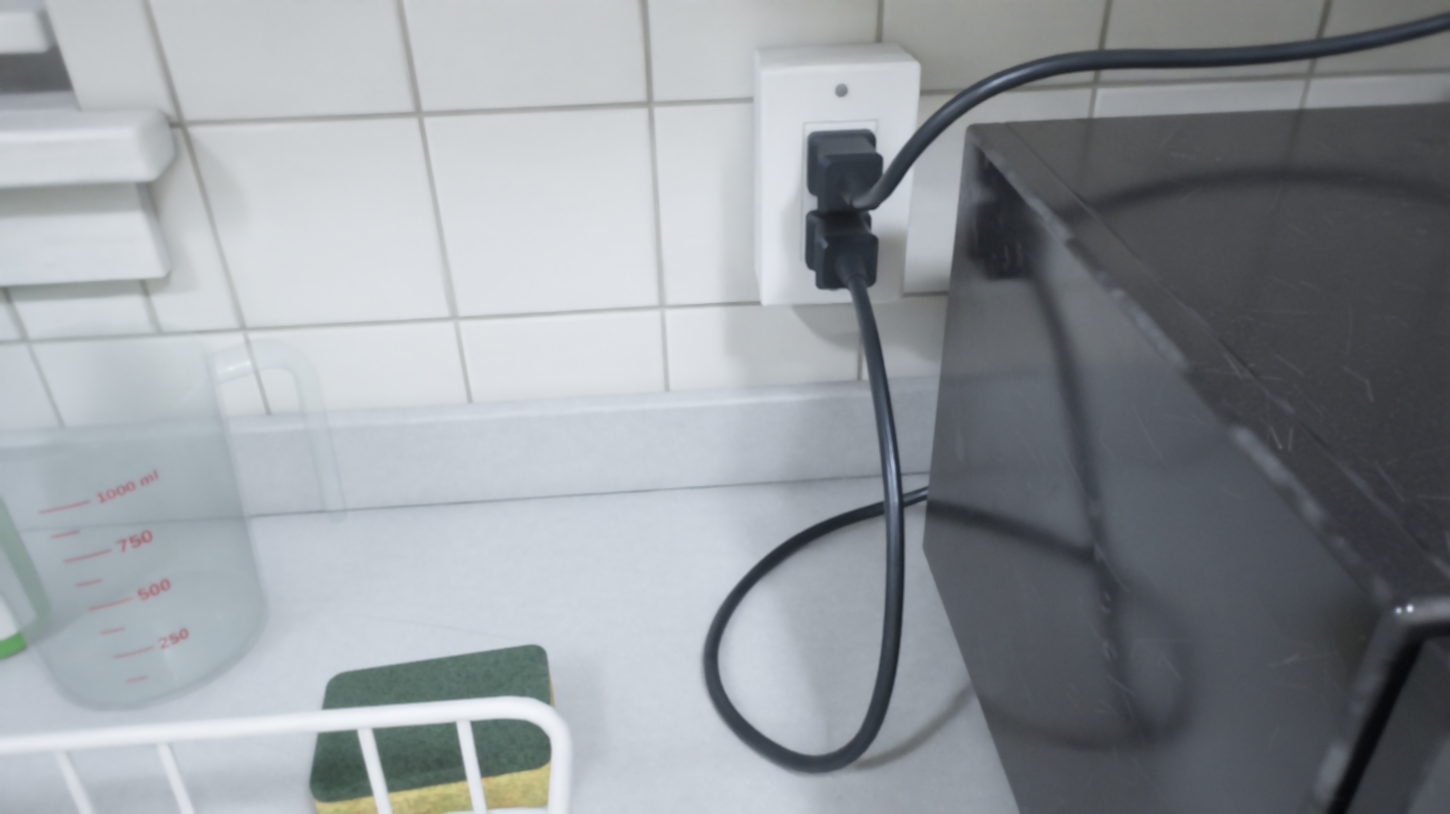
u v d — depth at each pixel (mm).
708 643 505
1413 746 192
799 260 516
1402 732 194
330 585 555
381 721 320
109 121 475
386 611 538
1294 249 317
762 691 488
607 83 507
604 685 493
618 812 434
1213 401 249
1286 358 263
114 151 470
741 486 622
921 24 504
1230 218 338
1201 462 253
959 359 453
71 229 509
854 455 616
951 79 519
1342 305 286
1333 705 208
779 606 535
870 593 542
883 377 429
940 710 477
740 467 614
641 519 597
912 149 389
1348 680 202
